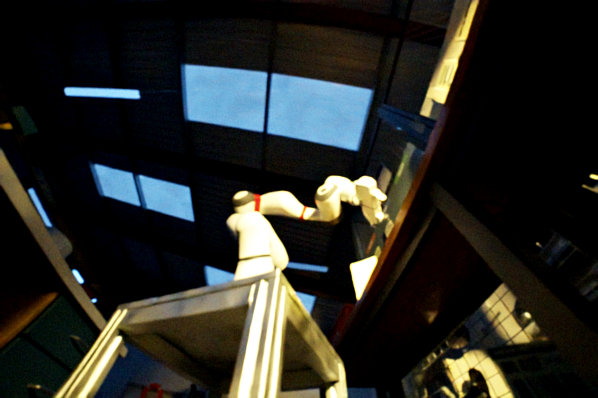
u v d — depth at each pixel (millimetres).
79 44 3284
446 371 1059
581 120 319
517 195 408
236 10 2333
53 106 4130
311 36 2709
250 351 231
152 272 6419
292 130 3387
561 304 159
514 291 207
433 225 403
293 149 3538
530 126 333
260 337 240
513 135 344
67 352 669
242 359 224
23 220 490
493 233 248
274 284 303
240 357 227
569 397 177
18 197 471
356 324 662
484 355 1145
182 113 3452
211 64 3113
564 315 155
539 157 361
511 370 205
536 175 382
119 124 3982
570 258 1456
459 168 341
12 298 587
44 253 561
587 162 329
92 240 6330
